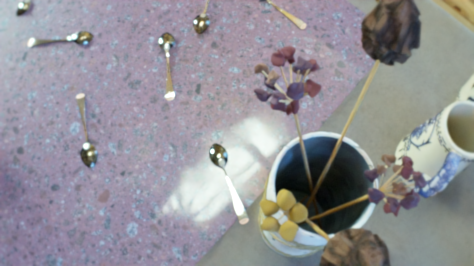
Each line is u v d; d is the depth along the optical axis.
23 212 0.647
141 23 0.768
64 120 0.703
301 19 0.773
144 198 0.659
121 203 0.656
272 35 0.760
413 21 0.280
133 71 0.734
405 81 0.736
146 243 0.636
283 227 0.335
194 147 0.688
